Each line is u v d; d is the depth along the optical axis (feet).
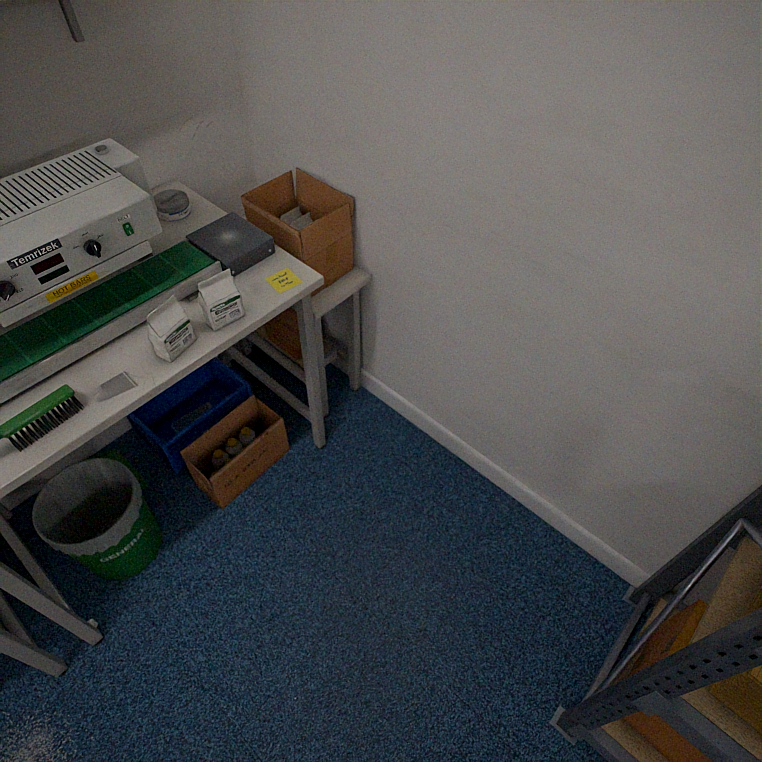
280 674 5.502
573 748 5.179
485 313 5.271
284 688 5.426
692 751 4.372
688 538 5.171
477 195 4.516
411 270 5.661
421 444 7.250
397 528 6.498
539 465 6.111
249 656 5.598
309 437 7.279
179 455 6.739
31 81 4.424
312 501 6.693
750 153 3.071
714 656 2.958
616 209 3.774
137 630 5.734
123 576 5.994
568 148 3.757
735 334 3.719
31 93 4.467
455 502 6.729
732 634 2.795
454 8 3.744
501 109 3.929
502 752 5.143
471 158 4.346
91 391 4.010
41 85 4.489
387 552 6.311
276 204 5.935
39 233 3.534
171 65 5.177
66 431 3.788
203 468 6.664
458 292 5.362
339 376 7.957
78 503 5.913
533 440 5.919
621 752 4.791
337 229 5.561
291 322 7.330
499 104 3.918
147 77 5.071
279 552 6.283
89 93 4.781
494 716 5.320
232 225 5.030
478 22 3.686
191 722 5.236
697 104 3.106
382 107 4.671
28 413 3.615
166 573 6.108
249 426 6.978
